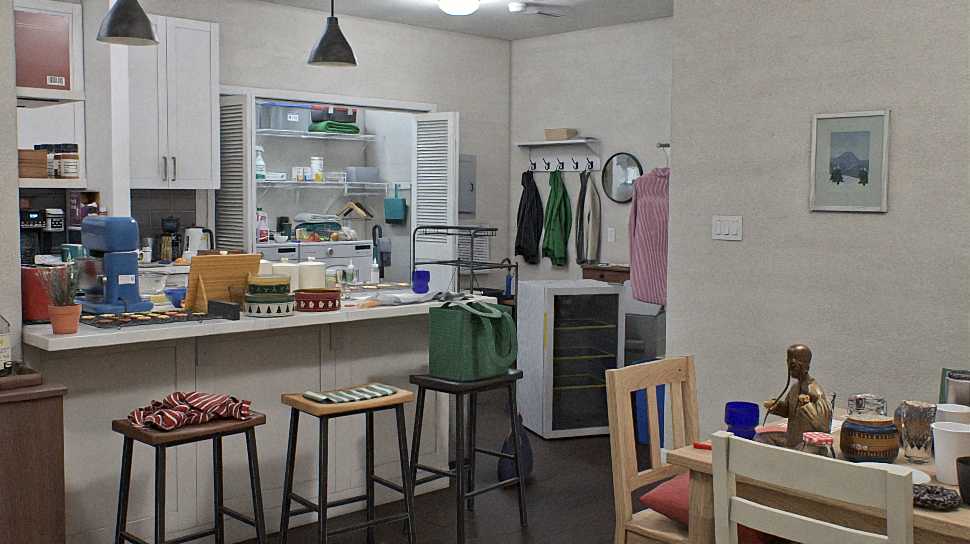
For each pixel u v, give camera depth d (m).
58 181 3.340
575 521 4.134
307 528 4.020
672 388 3.002
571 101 8.089
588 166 7.900
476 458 5.094
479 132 8.383
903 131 4.046
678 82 4.848
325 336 4.087
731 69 4.626
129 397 3.536
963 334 3.905
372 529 3.820
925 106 3.978
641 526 2.734
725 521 2.069
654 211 5.400
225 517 3.820
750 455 1.997
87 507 3.456
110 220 3.611
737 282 4.648
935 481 2.176
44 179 3.309
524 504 4.059
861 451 2.285
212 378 3.747
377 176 8.459
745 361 4.634
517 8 6.834
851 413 2.568
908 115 4.029
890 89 4.079
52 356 3.339
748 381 4.627
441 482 4.565
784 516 1.960
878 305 4.153
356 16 7.456
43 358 3.319
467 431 4.926
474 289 8.400
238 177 6.548
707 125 4.735
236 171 6.594
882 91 4.104
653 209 5.405
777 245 4.487
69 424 3.397
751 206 4.577
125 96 5.557
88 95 5.737
